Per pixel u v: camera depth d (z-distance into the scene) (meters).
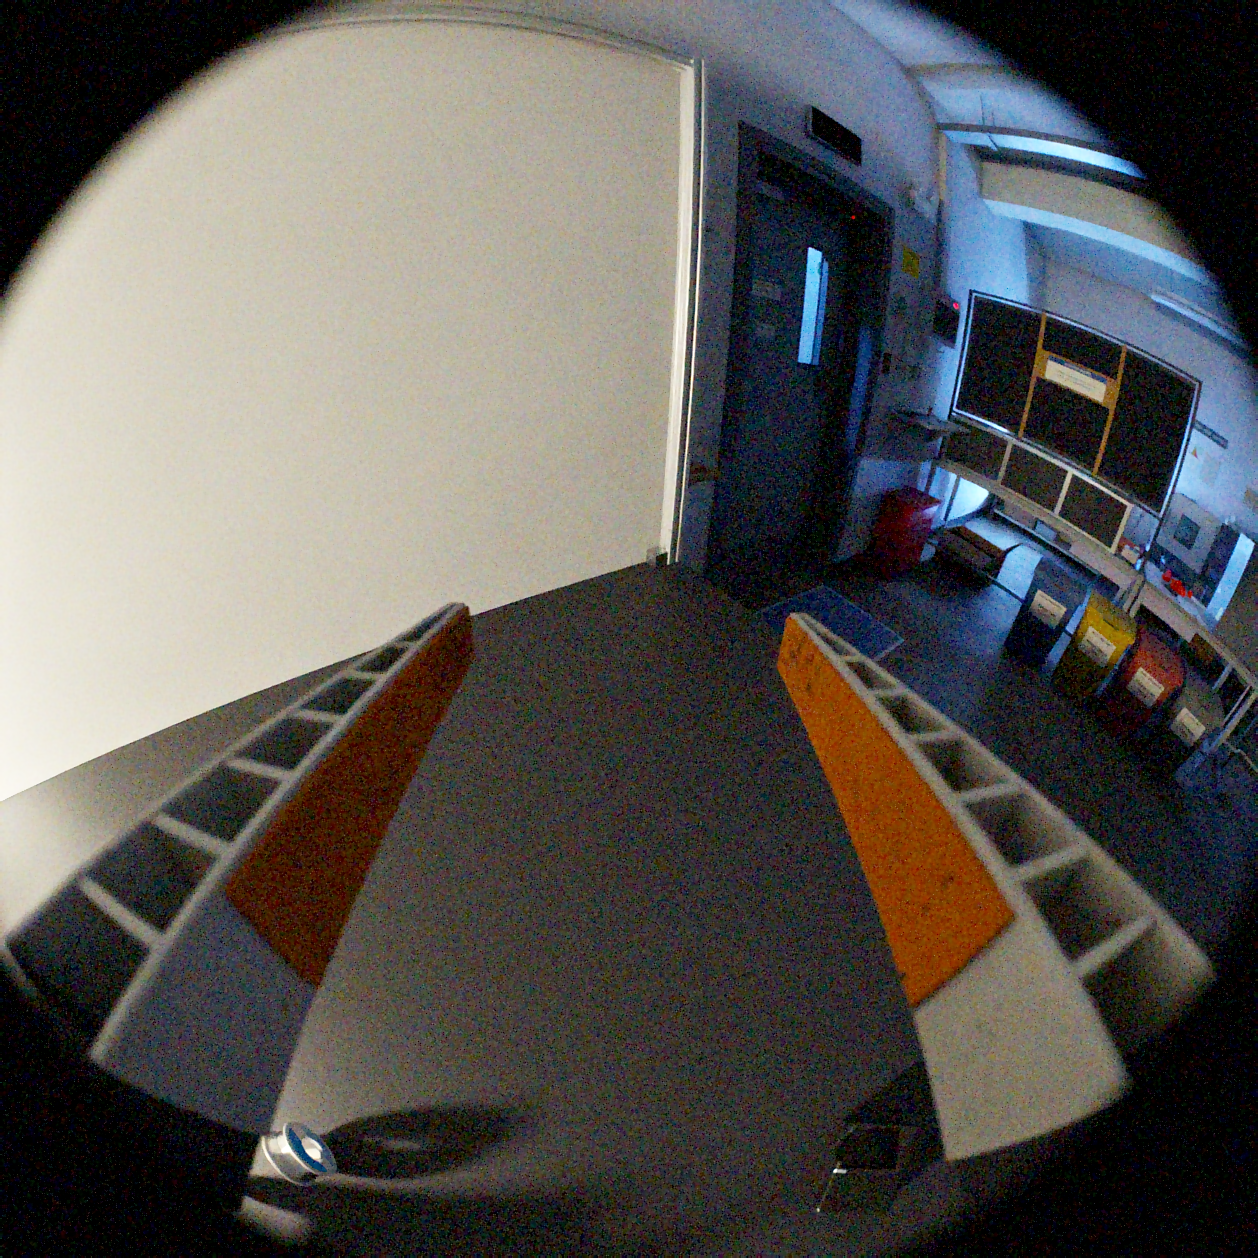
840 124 0.852
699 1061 0.242
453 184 0.328
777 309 1.535
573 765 0.479
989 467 2.135
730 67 0.634
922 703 0.061
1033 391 1.670
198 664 0.458
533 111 0.297
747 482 2.015
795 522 2.380
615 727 0.522
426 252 0.369
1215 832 0.732
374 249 0.336
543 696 0.559
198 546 0.396
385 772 0.061
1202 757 1.019
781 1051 0.241
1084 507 1.627
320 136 0.209
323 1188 0.105
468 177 0.330
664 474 0.740
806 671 0.086
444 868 0.374
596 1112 0.208
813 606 2.302
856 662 0.076
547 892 0.364
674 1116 0.205
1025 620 1.880
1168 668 1.080
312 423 0.415
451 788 0.447
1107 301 1.790
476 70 0.227
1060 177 0.781
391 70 0.184
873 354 1.693
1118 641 1.355
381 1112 0.183
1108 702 1.457
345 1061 0.211
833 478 2.178
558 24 0.192
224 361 0.312
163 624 0.402
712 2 0.410
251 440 0.380
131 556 0.338
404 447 0.496
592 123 0.335
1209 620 1.021
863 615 2.251
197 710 0.483
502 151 0.323
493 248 0.404
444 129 0.273
